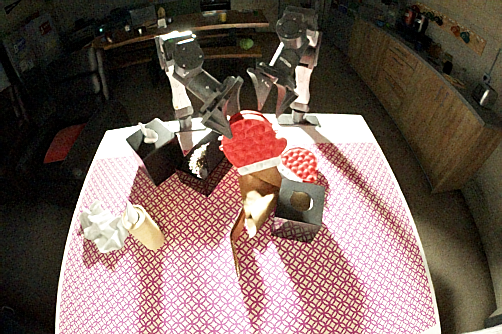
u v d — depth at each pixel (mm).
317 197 610
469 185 1504
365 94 2557
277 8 3515
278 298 565
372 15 2507
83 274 570
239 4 3425
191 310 540
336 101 2409
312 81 2674
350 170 836
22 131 1330
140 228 531
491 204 1179
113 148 923
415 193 1638
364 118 2236
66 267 574
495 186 1133
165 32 2042
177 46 364
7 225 1357
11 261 1136
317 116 1036
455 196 1595
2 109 1202
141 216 545
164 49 422
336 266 615
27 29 1958
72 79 1244
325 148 906
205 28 2074
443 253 1274
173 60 437
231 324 520
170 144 731
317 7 3603
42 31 2280
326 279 592
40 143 1219
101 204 742
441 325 924
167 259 631
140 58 2308
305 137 945
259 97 514
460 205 1529
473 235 1317
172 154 765
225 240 674
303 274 606
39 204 1555
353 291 562
